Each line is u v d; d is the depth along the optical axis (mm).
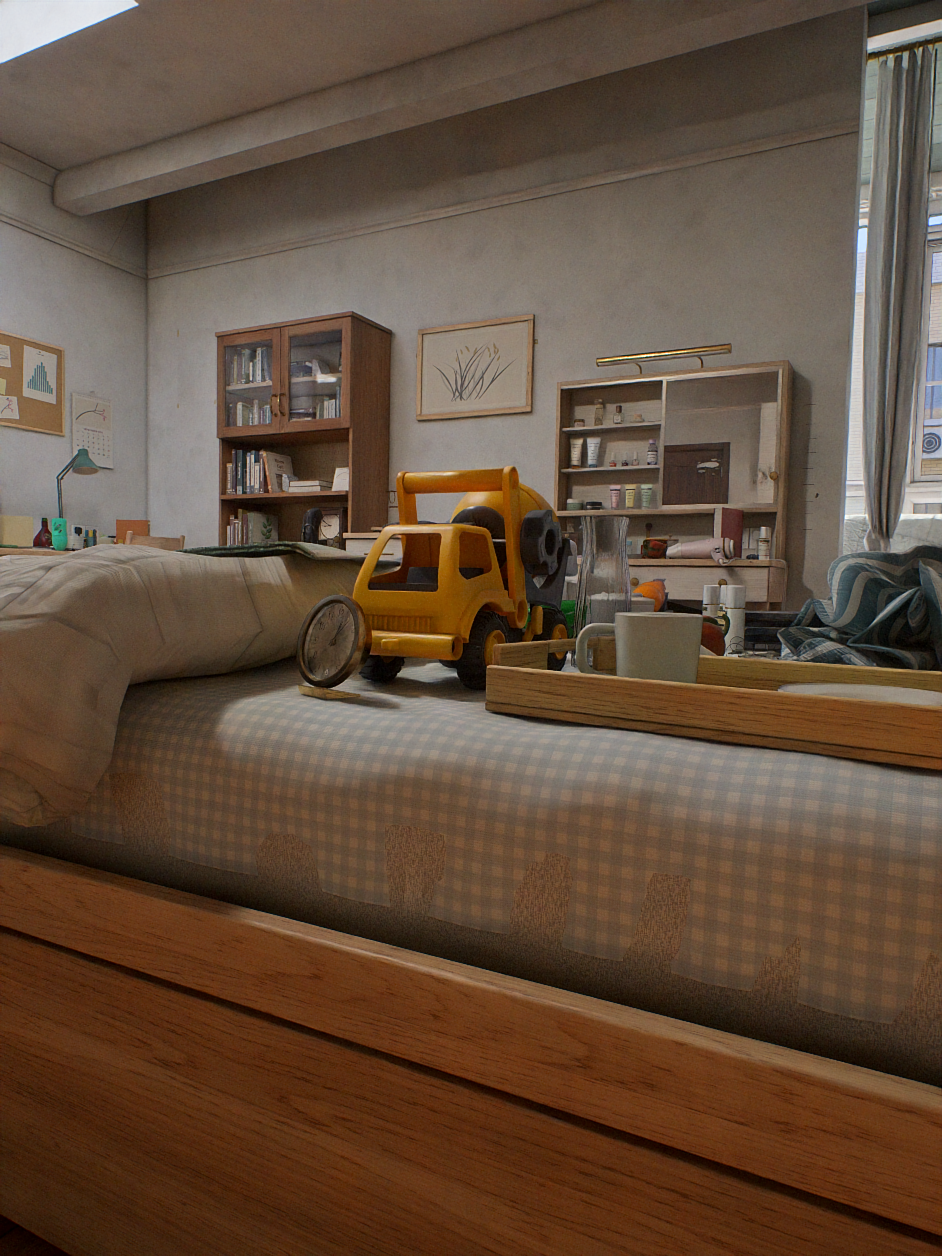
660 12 3004
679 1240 518
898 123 3334
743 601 1550
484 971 595
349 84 3625
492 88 3378
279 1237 671
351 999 627
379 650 871
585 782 603
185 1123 715
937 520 3819
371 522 4231
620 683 668
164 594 811
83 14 3307
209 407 4903
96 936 757
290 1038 656
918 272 3296
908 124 3284
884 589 985
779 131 3414
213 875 766
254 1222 683
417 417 4232
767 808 547
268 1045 667
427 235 4186
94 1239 777
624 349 3749
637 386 3713
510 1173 571
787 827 537
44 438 4554
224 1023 689
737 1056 498
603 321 3788
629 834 581
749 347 3503
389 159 4268
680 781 582
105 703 747
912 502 4631
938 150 4257
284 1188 666
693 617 734
